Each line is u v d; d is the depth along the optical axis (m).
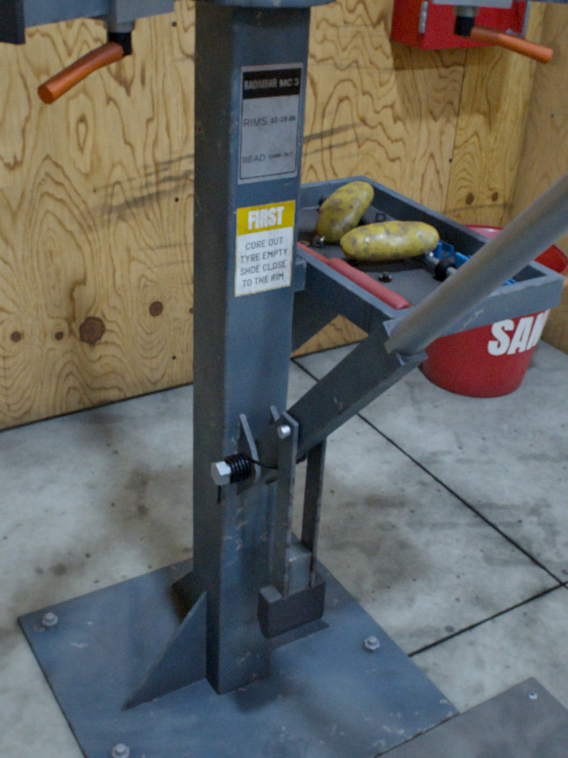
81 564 1.327
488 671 1.191
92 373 1.643
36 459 1.543
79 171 1.459
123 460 1.554
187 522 1.422
